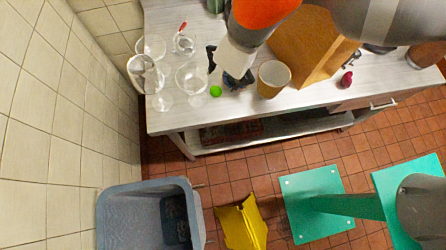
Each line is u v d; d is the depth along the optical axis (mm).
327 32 459
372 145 1543
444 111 1696
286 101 674
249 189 1396
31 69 500
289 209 1339
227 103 663
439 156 1521
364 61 755
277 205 1360
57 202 524
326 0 331
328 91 695
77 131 690
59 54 636
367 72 735
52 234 474
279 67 617
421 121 1643
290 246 1263
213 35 772
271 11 328
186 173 1422
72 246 536
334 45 477
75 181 628
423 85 728
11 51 431
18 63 454
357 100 724
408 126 1619
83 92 767
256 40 407
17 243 363
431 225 471
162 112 644
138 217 897
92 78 853
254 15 346
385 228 1307
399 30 227
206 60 725
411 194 557
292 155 1495
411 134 1591
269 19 348
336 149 1522
